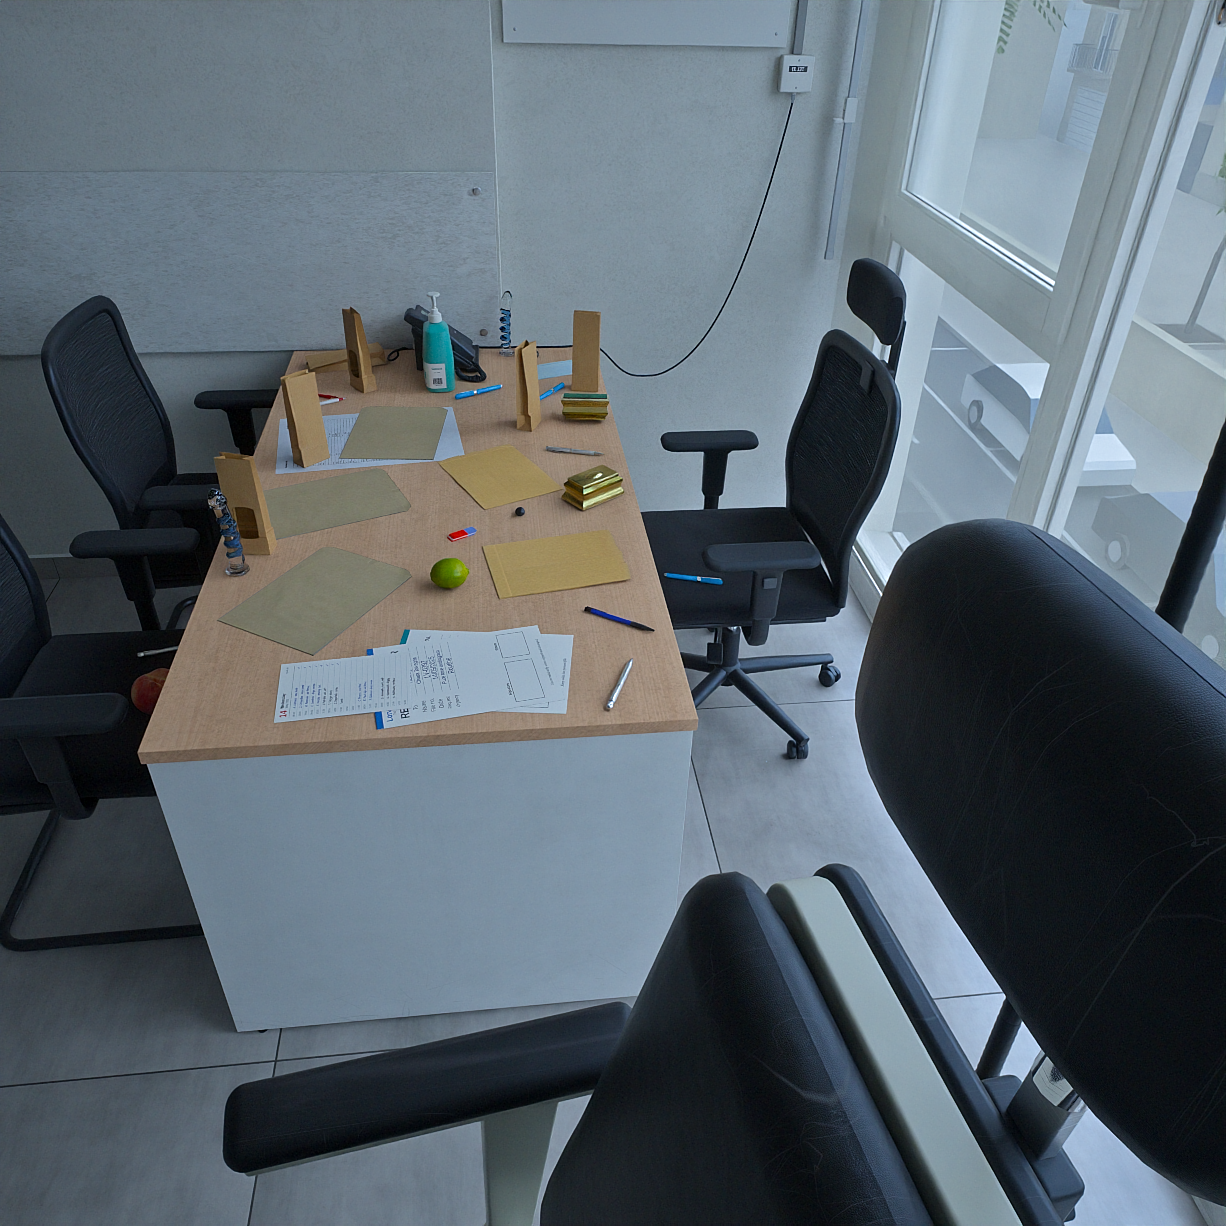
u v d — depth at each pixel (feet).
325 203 8.592
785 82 8.672
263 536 6.283
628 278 9.607
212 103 8.123
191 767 4.985
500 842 5.563
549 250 9.367
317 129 8.321
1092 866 0.958
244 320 9.082
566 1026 2.957
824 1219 1.479
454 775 5.228
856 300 7.347
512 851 5.617
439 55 8.116
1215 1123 0.873
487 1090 2.800
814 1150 1.547
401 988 6.221
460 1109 2.778
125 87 7.987
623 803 5.499
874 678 1.350
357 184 8.535
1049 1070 1.537
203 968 6.693
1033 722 1.034
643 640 5.724
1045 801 1.014
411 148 8.488
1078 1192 1.587
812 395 8.324
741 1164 1.666
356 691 5.279
